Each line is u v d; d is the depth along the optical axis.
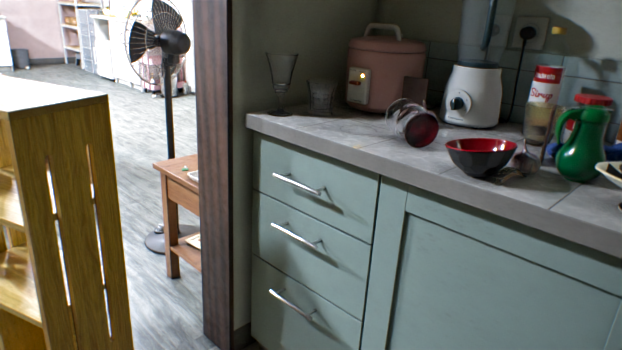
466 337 0.939
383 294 1.067
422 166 0.902
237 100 1.259
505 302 0.860
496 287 0.867
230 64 1.201
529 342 0.844
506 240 0.825
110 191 1.213
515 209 0.770
